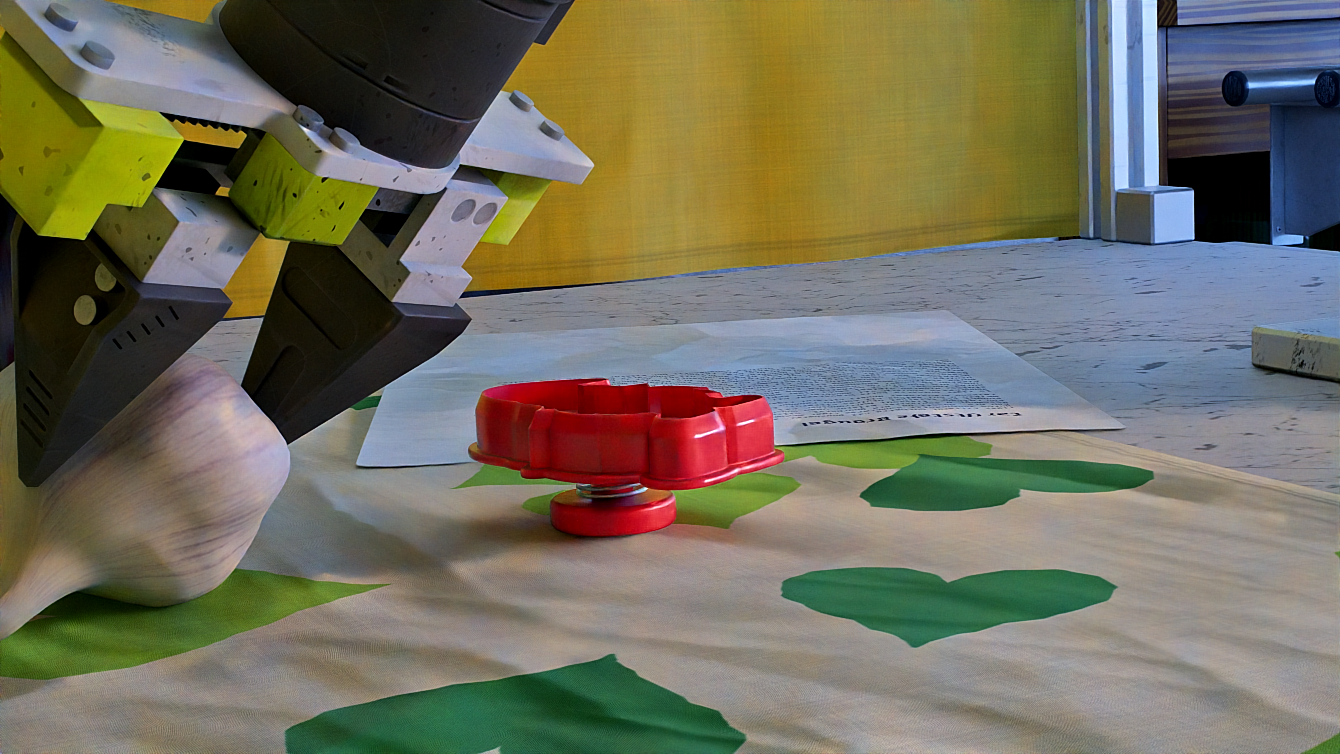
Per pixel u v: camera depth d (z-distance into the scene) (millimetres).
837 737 376
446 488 598
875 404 691
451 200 478
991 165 1184
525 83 1059
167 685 424
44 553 460
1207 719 376
